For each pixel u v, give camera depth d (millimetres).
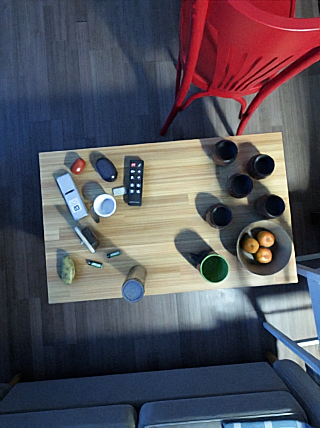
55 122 1169
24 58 1183
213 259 716
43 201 731
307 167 1155
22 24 1191
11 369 1121
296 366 922
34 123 1169
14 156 1162
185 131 1164
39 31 1188
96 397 876
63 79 1177
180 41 711
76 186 727
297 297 1129
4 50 1185
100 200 697
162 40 1184
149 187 732
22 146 1164
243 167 733
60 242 726
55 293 720
